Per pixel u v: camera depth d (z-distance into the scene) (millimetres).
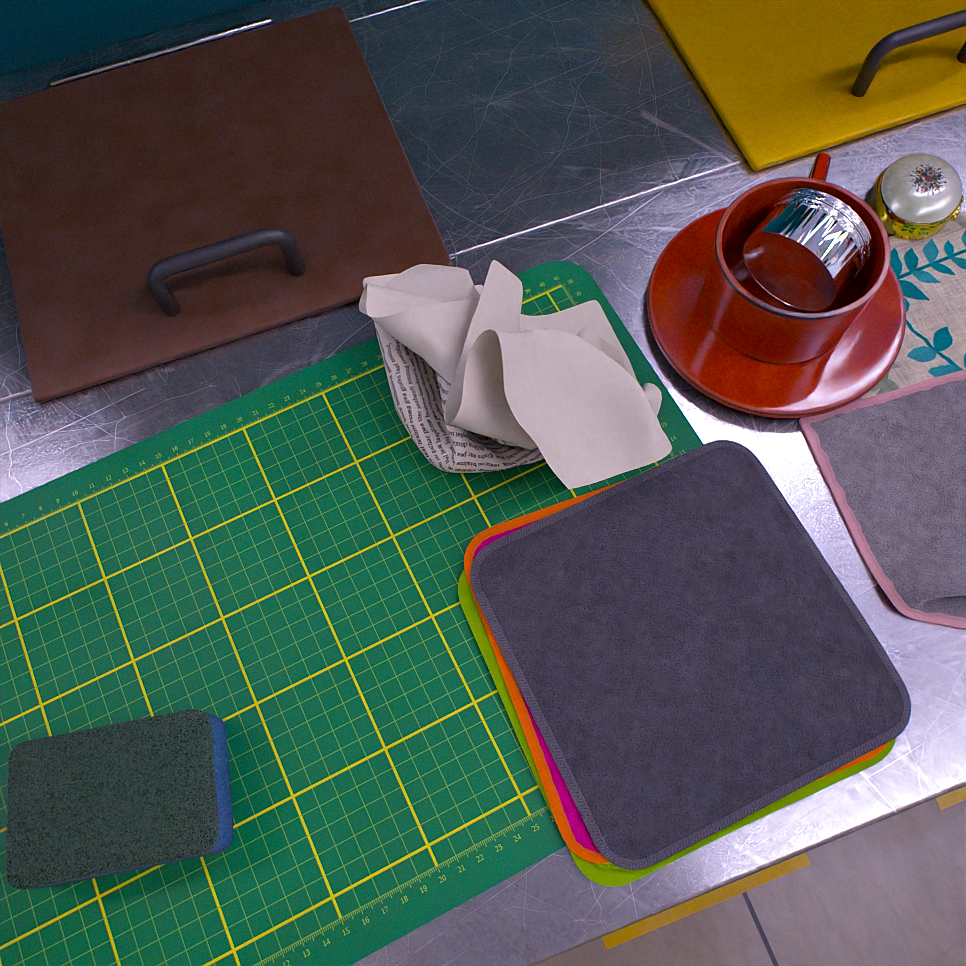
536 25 624
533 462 486
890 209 535
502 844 418
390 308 467
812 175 491
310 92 598
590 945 1155
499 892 413
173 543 481
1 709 450
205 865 419
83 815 399
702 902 1169
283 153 578
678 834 414
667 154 577
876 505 477
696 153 576
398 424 505
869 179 564
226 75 606
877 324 508
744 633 447
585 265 545
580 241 552
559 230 556
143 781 404
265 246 550
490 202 566
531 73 607
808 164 570
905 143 574
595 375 450
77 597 472
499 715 441
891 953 1140
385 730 440
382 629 460
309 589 469
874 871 1178
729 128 577
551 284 538
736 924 1159
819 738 428
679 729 430
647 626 450
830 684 435
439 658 453
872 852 1186
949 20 547
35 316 536
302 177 570
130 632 463
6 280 555
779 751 426
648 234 553
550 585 459
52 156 583
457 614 461
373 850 419
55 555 481
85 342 527
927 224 531
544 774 426
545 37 620
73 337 529
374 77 610
